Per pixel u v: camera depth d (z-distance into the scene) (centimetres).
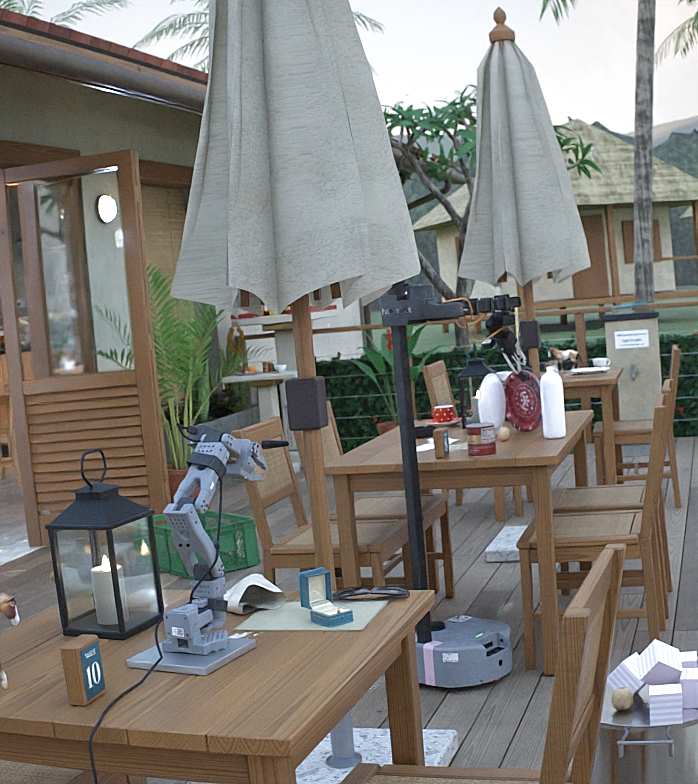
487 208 551.4
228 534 612.4
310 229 277.6
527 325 554.2
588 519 410.9
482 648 373.8
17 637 207.8
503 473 378.9
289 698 165.1
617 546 187.0
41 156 704.9
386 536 416.1
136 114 831.8
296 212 279.4
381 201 289.6
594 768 233.6
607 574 180.7
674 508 627.4
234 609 213.1
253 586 228.7
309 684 170.7
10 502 870.9
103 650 196.4
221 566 192.7
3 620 515.5
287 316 892.9
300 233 279.0
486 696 368.9
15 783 211.8
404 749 215.8
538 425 426.9
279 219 281.6
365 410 989.5
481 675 374.1
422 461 384.2
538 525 376.1
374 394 983.8
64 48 533.6
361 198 270.1
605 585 180.2
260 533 417.1
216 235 296.3
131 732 156.9
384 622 200.4
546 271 532.3
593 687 190.1
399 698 214.9
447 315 362.8
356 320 1312.8
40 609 532.4
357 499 497.4
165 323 763.0
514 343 416.6
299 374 298.6
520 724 340.7
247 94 279.3
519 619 452.1
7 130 670.1
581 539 380.1
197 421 861.4
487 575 527.5
